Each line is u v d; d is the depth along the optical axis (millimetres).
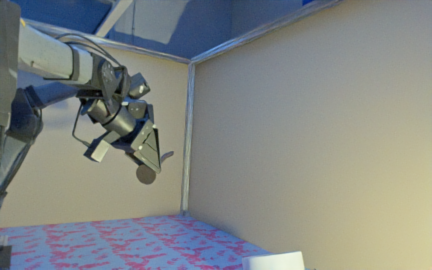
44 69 406
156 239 1116
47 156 1230
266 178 1085
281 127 1041
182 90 1586
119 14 1093
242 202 1189
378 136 754
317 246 882
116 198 1385
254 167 1144
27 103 776
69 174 1275
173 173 1550
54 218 1240
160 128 1513
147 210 1468
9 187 1154
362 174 782
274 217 1037
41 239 1034
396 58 730
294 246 954
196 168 1512
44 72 421
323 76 908
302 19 991
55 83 814
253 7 2207
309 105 945
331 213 851
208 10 2318
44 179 1222
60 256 890
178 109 1571
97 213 1337
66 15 3596
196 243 1096
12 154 775
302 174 949
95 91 561
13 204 1160
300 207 946
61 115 1261
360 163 789
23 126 771
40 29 1196
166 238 1136
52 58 409
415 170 677
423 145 667
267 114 1105
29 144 781
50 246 970
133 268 836
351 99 825
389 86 740
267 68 1122
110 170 1372
